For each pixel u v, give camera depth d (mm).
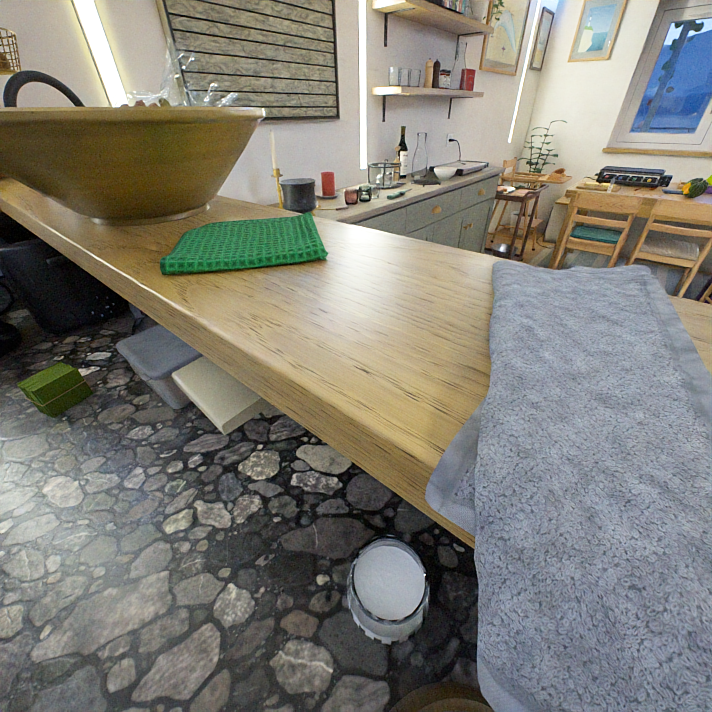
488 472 122
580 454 127
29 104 922
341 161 1865
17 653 296
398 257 337
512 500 113
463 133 2777
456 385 179
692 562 95
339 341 215
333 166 1834
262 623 311
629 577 96
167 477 438
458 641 299
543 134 3785
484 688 105
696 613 88
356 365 194
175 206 439
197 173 413
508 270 268
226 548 365
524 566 103
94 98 1016
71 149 322
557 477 118
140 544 370
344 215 1420
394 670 284
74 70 963
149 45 1069
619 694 87
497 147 3398
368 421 159
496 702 100
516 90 3254
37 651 297
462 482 129
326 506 403
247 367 219
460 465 133
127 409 539
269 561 354
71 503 410
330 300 262
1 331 672
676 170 3256
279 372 192
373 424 158
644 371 166
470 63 2485
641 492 113
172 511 400
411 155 2340
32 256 641
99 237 403
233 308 253
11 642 302
